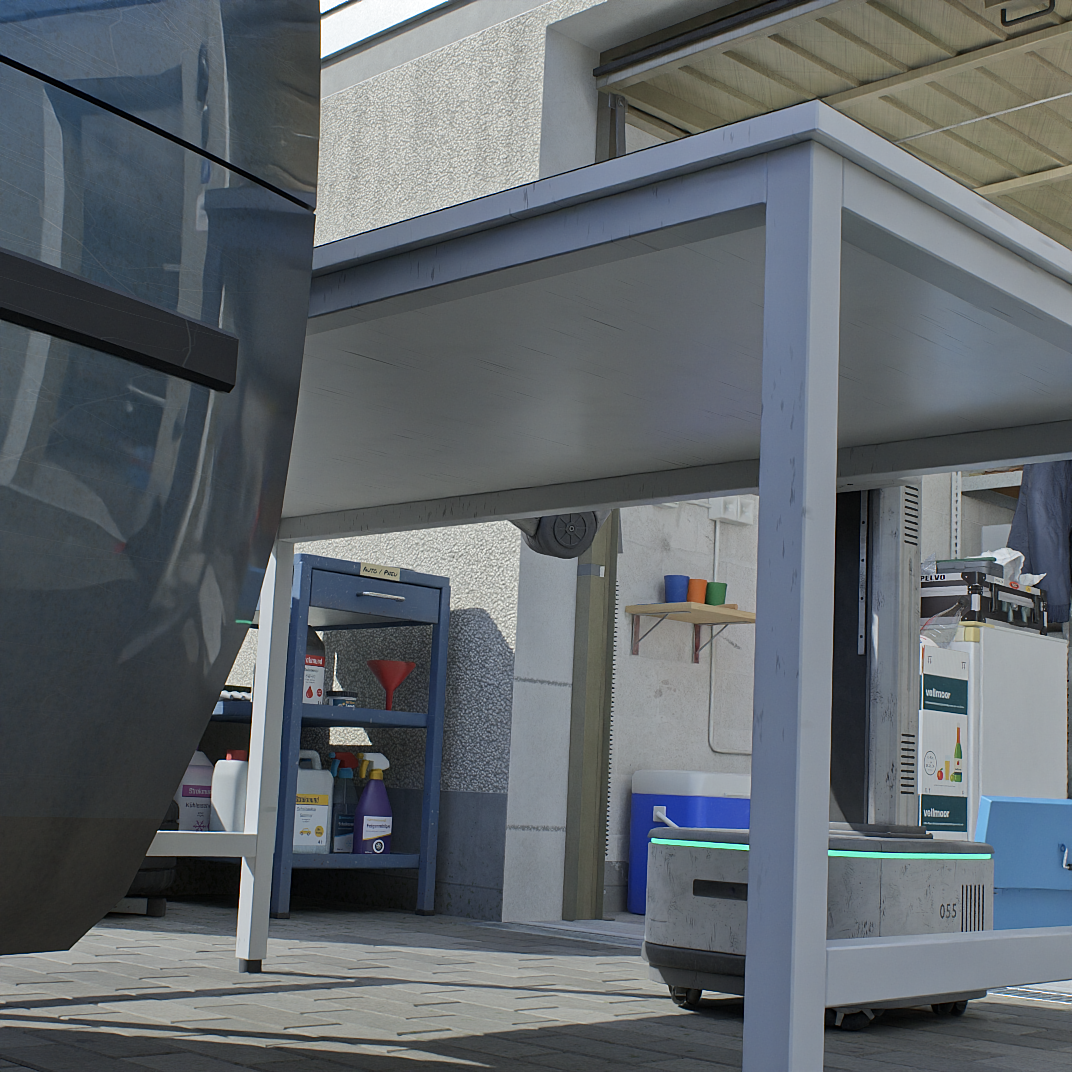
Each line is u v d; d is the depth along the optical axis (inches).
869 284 53.60
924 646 175.62
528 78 166.99
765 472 41.60
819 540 41.00
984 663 184.36
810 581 40.59
